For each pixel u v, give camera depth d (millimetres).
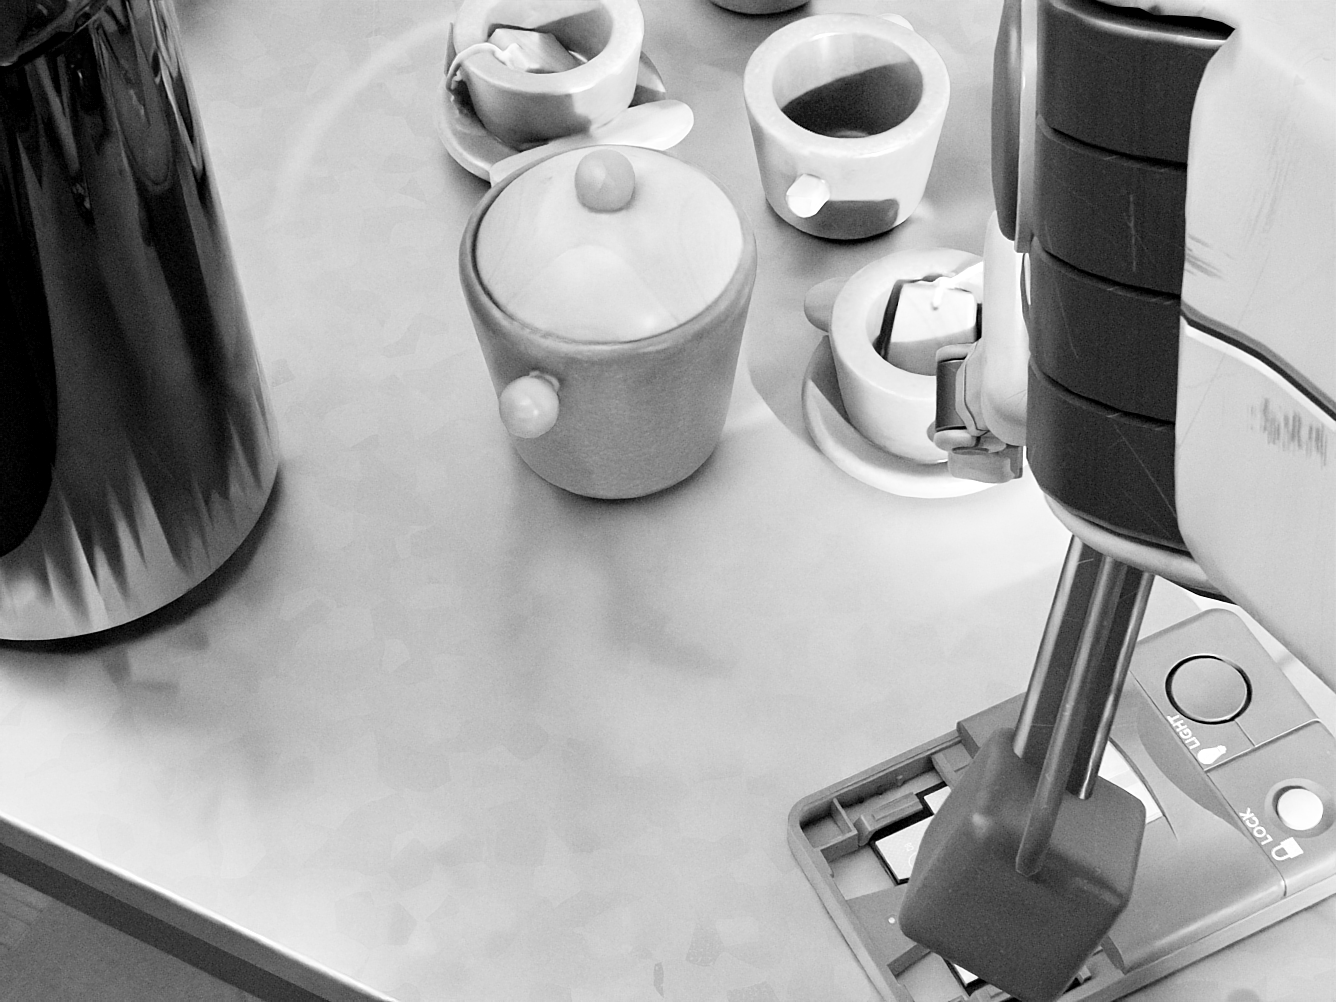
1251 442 243
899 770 711
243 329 732
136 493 712
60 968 1119
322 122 867
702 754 723
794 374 799
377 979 688
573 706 734
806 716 729
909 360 768
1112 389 260
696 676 738
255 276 829
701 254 722
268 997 731
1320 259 230
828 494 773
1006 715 708
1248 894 675
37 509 703
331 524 773
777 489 774
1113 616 376
